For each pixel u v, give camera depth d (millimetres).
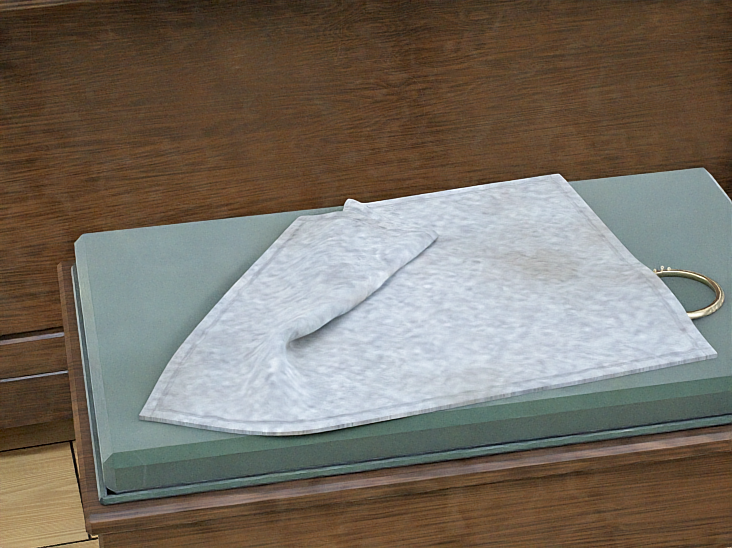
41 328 2050
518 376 1341
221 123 1984
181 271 1487
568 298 1433
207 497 1287
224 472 1291
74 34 1897
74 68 1914
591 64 2058
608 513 1369
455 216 1550
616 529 1378
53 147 1951
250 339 1389
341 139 2028
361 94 2008
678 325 1394
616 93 2084
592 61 2057
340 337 1390
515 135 2078
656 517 1380
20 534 2029
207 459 1283
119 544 1299
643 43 2062
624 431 1336
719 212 1555
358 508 1323
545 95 2063
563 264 1478
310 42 1964
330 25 1960
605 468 1348
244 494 1289
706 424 1346
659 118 2113
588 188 1596
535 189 1589
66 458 2149
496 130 2069
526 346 1375
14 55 1892
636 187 1596
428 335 1391
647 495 1368
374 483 1302
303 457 1298
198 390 1333
